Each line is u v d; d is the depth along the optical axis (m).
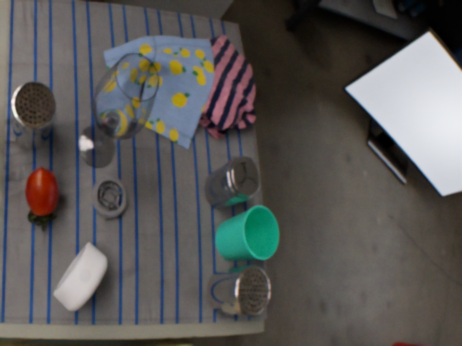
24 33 0.671
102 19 0.674
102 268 0.520
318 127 1.464
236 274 0.511
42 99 0.546
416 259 1.349
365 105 1.379
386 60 1.129
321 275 1.362
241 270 0.505
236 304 0.501
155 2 0.870
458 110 0.974
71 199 0.623
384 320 1.314
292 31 1.537
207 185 0.607
